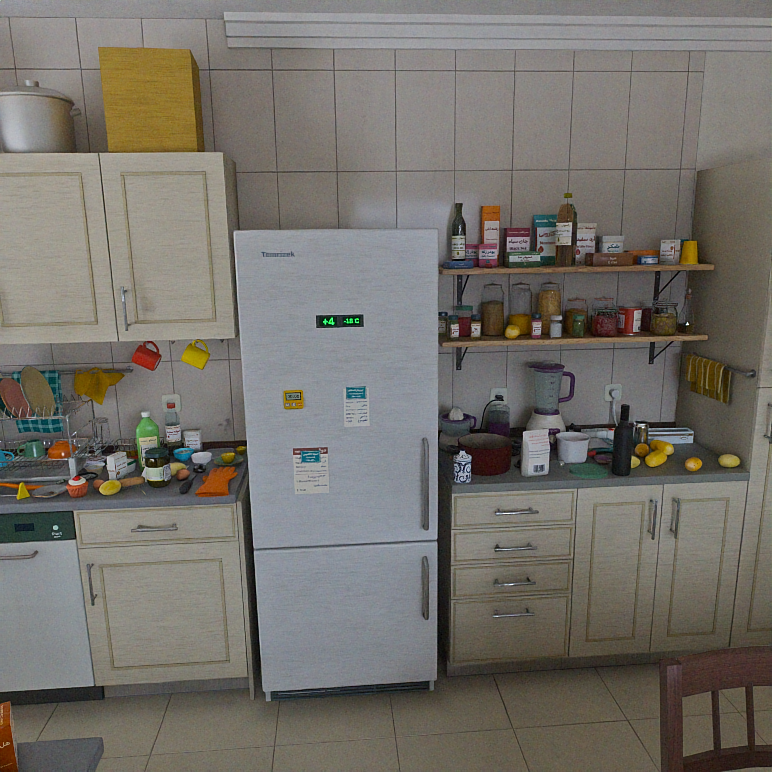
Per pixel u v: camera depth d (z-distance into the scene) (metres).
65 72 2.624
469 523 2.554
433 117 2.773
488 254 2.768
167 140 2.436
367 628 2.523
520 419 3.101
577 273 2.969
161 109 2.410
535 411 2.919
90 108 2.660
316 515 2.404
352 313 2.252
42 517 2.422
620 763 2.314
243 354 2.253
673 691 1.430
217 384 2.949
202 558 2.508
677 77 2.817
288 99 2.712
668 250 2.794
